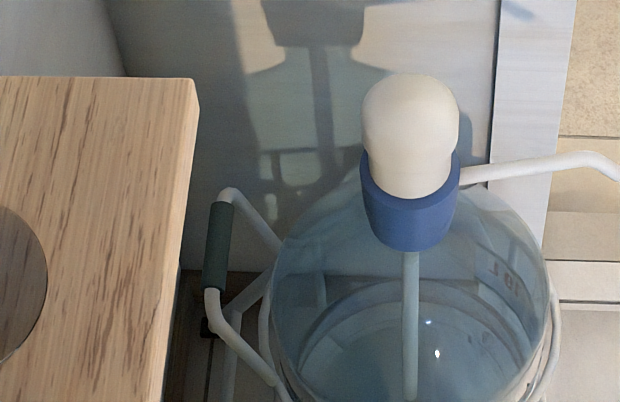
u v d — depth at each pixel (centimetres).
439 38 138.9
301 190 165.1
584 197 194.2
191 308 187.1
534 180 157.2
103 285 47.3
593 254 189.6
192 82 51.6
